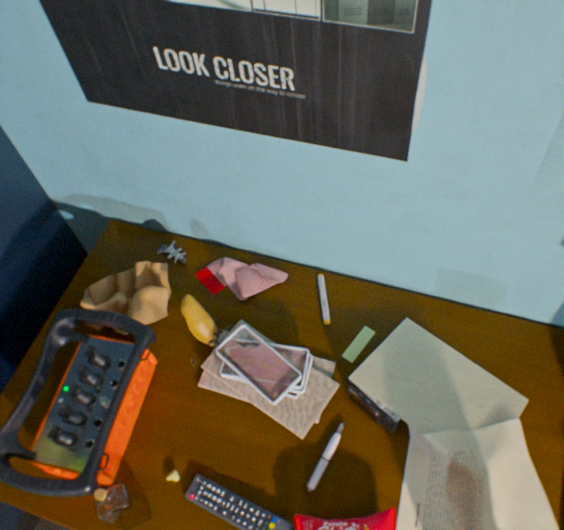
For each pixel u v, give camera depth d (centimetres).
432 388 104.4
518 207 90.3
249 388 109.2
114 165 119.4
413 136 85.1
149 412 110.4
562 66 68.0
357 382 102.8
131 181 122.5
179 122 100.5
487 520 93.4
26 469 106.0
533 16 64.2
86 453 96.8
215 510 97.5
